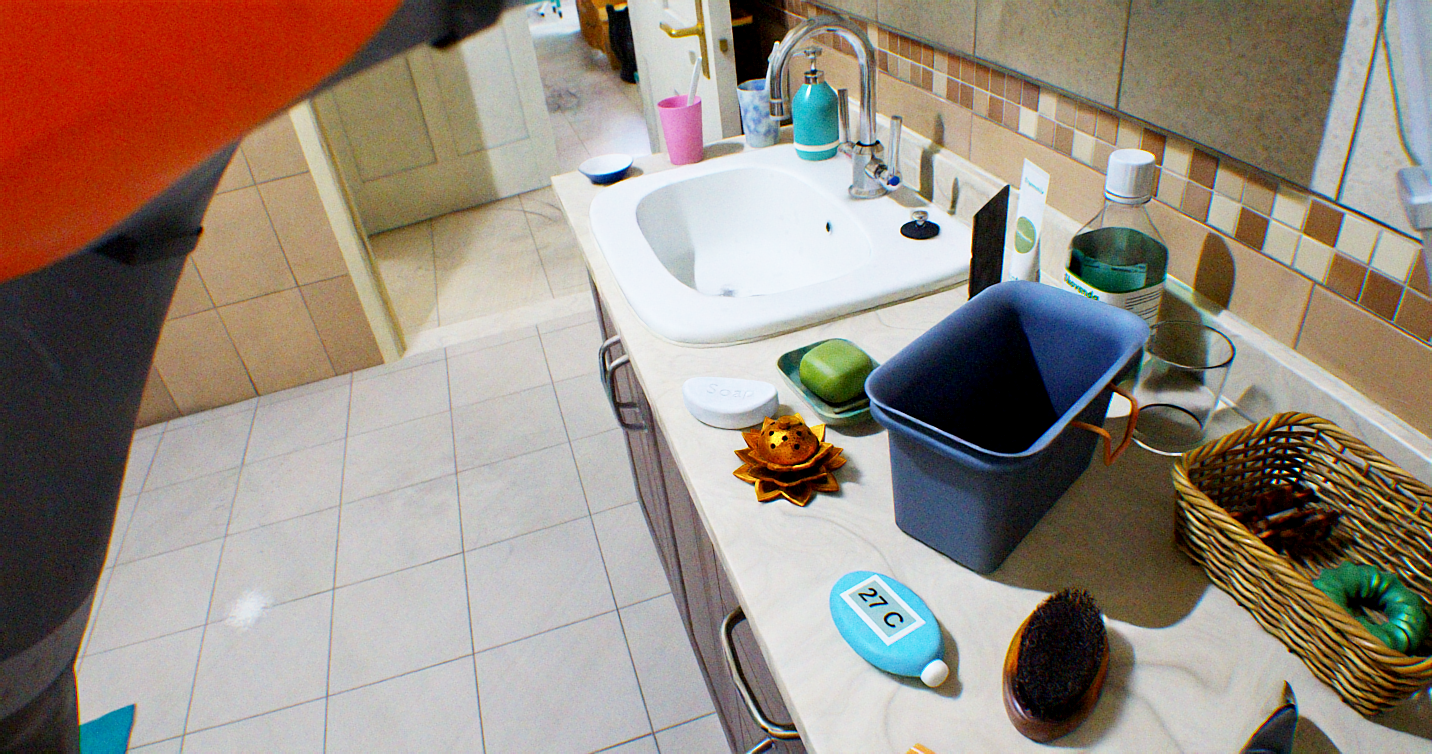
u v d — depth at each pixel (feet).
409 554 6.260
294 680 5.368
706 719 4.819
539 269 10.138
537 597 5.759
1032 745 1.595
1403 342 1.816
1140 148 2.521
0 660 0.719
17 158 0.350
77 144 0.367
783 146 4.385
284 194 7.489
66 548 0.767
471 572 6.030
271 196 7.462
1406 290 1.777
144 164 0.418
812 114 3.996
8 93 0.326
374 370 8.597
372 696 5.205
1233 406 2.334
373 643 5.572
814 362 2.532
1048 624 1.724
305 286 8.000
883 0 3.792
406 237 11.517
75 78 0.339
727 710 3.971
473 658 5.386
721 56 4.896
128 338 0.795
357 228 8.026
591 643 5.375
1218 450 1.884
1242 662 1.667
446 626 5.633
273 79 0.418
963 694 1.712
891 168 3.457
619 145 13.703
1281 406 2.169
